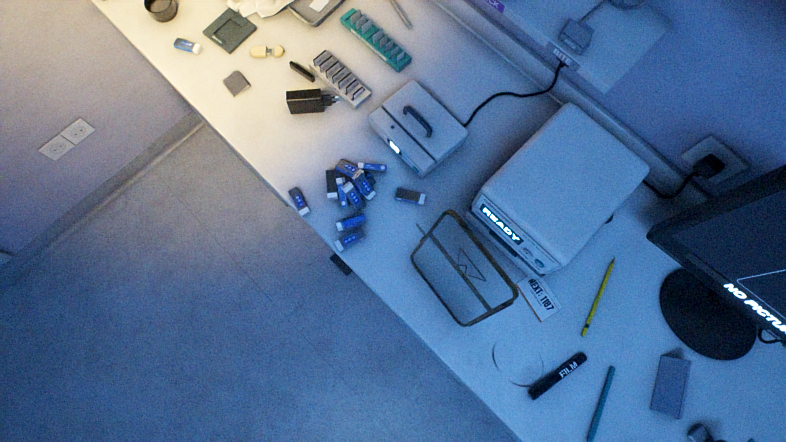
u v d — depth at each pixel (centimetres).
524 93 100.3
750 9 59.4
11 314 172.0
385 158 95.5
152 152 186.0
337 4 104.3
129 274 176.9
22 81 124.5
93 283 175.7
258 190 187.3
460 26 105.2
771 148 71.2
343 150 96.0
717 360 84.4
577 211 74.2
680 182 89.5
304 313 173.4
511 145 96.7
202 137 193.9
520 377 83.4
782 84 63.1
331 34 104.2
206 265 178.2
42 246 176.5
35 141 141.3
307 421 162.5
